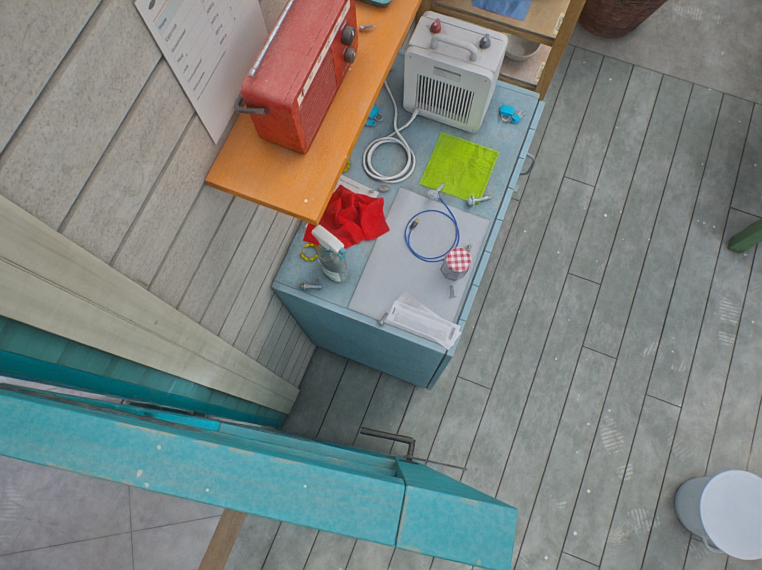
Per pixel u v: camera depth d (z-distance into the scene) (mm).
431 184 1493
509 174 1499
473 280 1421
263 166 904
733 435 2158
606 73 2633
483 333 2290
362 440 2179
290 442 1158
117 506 2125
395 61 1607
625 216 2425
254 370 1527
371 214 1463
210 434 798
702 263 2358
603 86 2613
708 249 2376
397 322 1388
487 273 2363
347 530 358
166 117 743
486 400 2214
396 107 1557
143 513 2117
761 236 2197
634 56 2657
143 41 646
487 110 1556
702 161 2494
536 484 2121
